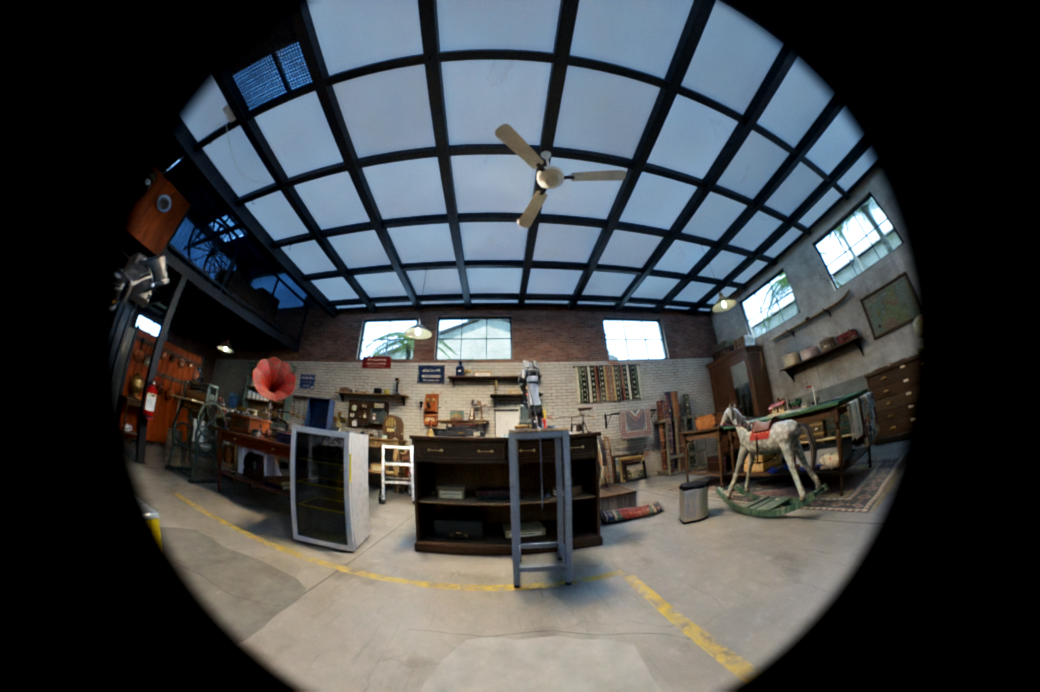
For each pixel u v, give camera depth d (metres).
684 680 0.284
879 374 1.258
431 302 5.103
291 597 0.595
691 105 1.524
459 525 1.697
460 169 2.444
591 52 1.254
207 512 0.940
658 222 3.132
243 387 4.245
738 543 1.012
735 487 1.782
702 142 1.874
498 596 0.988
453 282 4.511
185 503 0.860
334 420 4.061
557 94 1.586
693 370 5.054
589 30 1.072
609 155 2.233
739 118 1.411
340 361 4.679
